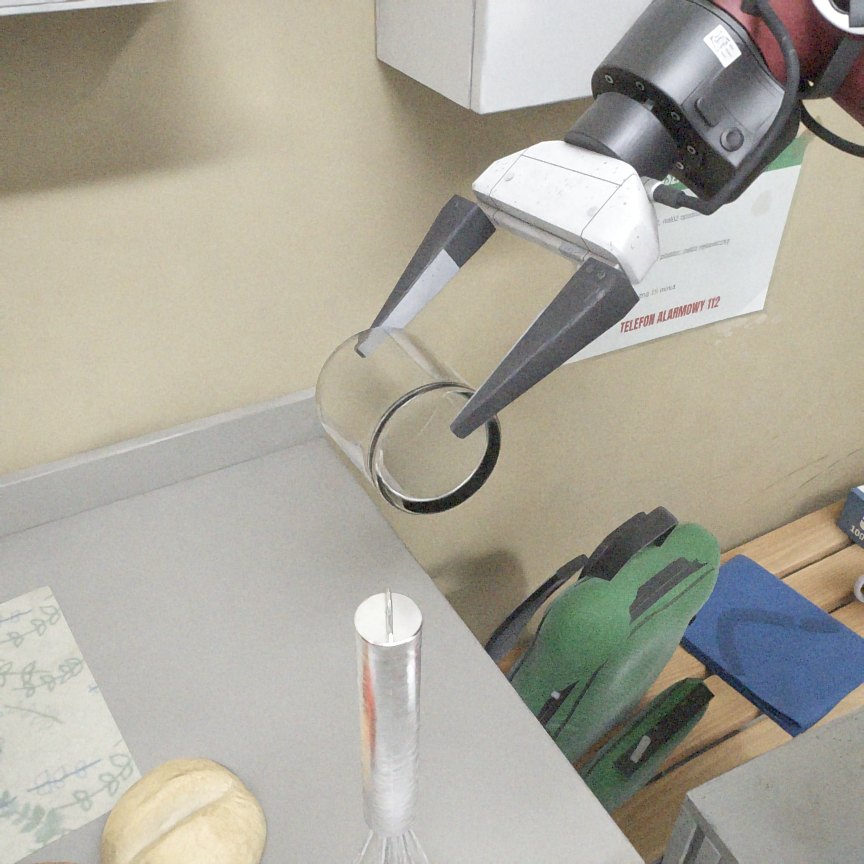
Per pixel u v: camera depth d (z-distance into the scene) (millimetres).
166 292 695
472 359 901
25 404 688
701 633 1208
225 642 634
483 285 854
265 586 677
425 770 558
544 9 553
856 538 1370
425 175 754
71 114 592
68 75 578
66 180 613
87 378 702
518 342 450
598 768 905
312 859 513
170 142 633
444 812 537
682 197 447
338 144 698
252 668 617
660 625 847
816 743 642
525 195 491
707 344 1086
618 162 465
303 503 752
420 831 527
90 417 722
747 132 465
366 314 803
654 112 476
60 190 614
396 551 709
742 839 584
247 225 698
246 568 691
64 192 616
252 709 591
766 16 443
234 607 660
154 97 612
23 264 629
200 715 586
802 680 1150
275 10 620
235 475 779
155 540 713
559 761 565
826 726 653
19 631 637
